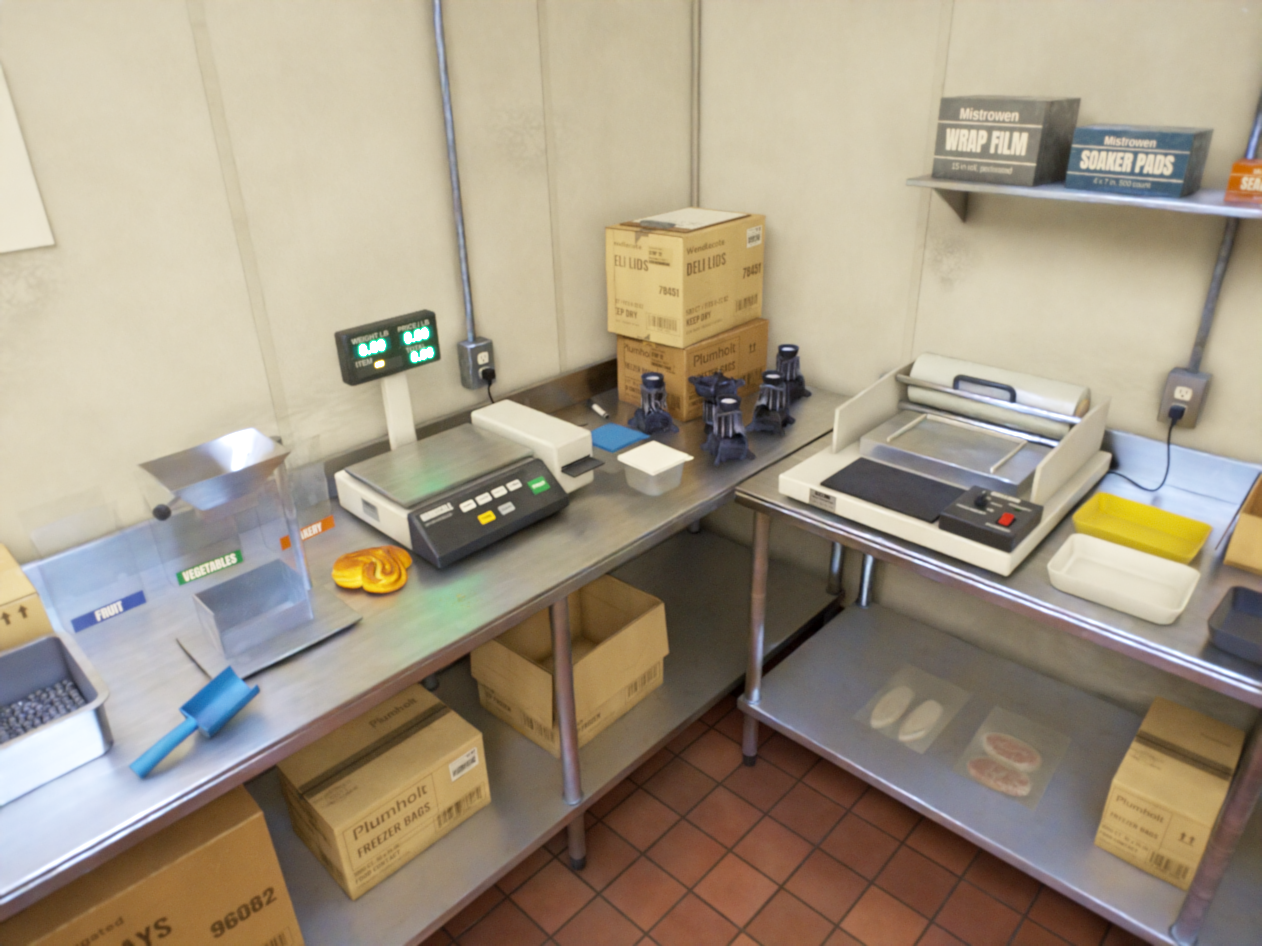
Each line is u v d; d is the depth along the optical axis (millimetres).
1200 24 1666
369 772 1821
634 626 2184
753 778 2376
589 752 2157
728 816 2259
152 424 1699
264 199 1731
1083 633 1540
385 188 1920
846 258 2399
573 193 2329
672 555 3000
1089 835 1883
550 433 1968
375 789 1777
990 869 2086
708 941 1936
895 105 2153
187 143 1595
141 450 1698
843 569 2790
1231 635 1402
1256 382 1808
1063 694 2302
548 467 1949
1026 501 1723
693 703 2312
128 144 1524
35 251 1468
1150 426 1989
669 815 2267
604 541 1816
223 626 1530
